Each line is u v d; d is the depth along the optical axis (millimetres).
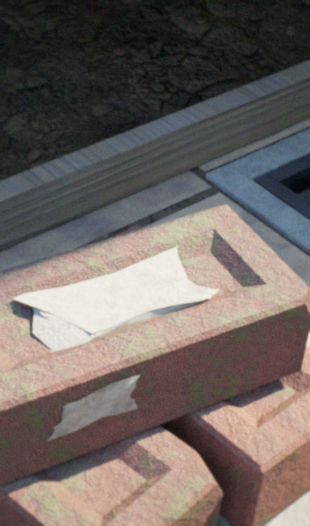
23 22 1091
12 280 650
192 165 974
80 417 610
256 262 679
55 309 636
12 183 858
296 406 679
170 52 1068
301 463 675
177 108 996
